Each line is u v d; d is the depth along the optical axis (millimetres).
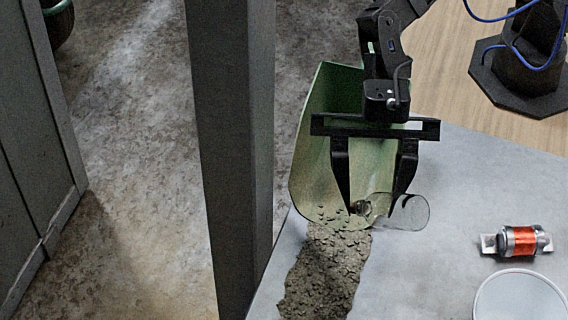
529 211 885
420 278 820
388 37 733
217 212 841
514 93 1126
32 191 1430
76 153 1584
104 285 1532
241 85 663
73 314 1482
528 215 881
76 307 1493
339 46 2060
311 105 893
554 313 729
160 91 1925
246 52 628
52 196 1536
